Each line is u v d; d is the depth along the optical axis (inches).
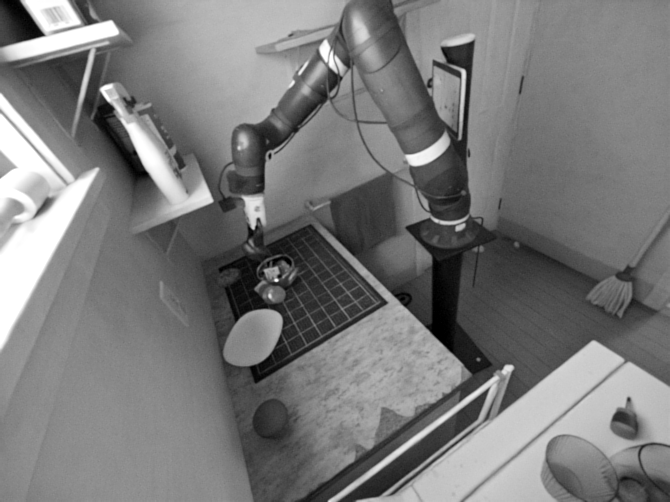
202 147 42.18
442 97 32.30
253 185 32.06
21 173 17.23
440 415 29.24
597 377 23.28
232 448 24.37
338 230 57.51
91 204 17.75
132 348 17.65
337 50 26.93
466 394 57.63
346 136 51.85
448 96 30.41
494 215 87.36
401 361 29.26
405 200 66.78
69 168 20.09
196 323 31.73
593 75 53.87
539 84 62.39
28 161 18.23
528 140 69.97
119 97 22.53
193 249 49.30
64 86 29.18
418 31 47.65
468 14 51.08
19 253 13.00
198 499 16.44
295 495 22.86
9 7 25.78
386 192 57.84
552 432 21.19
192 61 36.79
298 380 30.12
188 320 29.74
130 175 35.87
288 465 24.51
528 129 68.78
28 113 18.49
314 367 30.84
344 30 21.88
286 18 39.05
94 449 11.59
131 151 35.43
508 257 81.92
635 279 62.93
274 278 40.29
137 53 34.11
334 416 26.68
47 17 18.66
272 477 24.11
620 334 59.89
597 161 59.53
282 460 24.89
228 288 43.57
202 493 17.10
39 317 9.89
